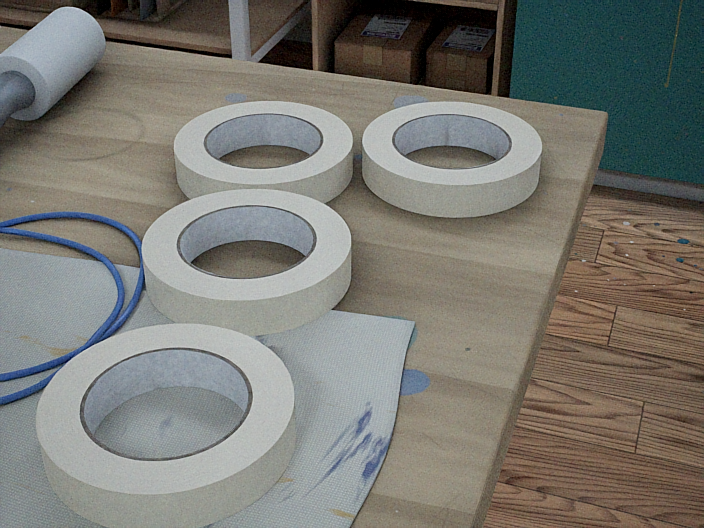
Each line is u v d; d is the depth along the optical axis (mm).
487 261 653
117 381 537
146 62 898
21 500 492
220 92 850
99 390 527
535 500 1654
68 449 484
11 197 717
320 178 696
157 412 540
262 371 529
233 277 594
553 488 1675
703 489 1672
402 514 485
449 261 653
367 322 600
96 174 742
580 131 793
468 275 640
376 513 486
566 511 1635
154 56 908
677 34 2147
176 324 560
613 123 2292
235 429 495
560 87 2288
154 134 791
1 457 515
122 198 715
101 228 685
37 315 607
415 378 563
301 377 562
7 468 509
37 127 800
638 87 2232
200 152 717
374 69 2686
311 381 560
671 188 2392
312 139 754
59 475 479
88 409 516
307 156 712
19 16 2710
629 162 2328
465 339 590
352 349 581
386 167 699
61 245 668
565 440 1763
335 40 2684
